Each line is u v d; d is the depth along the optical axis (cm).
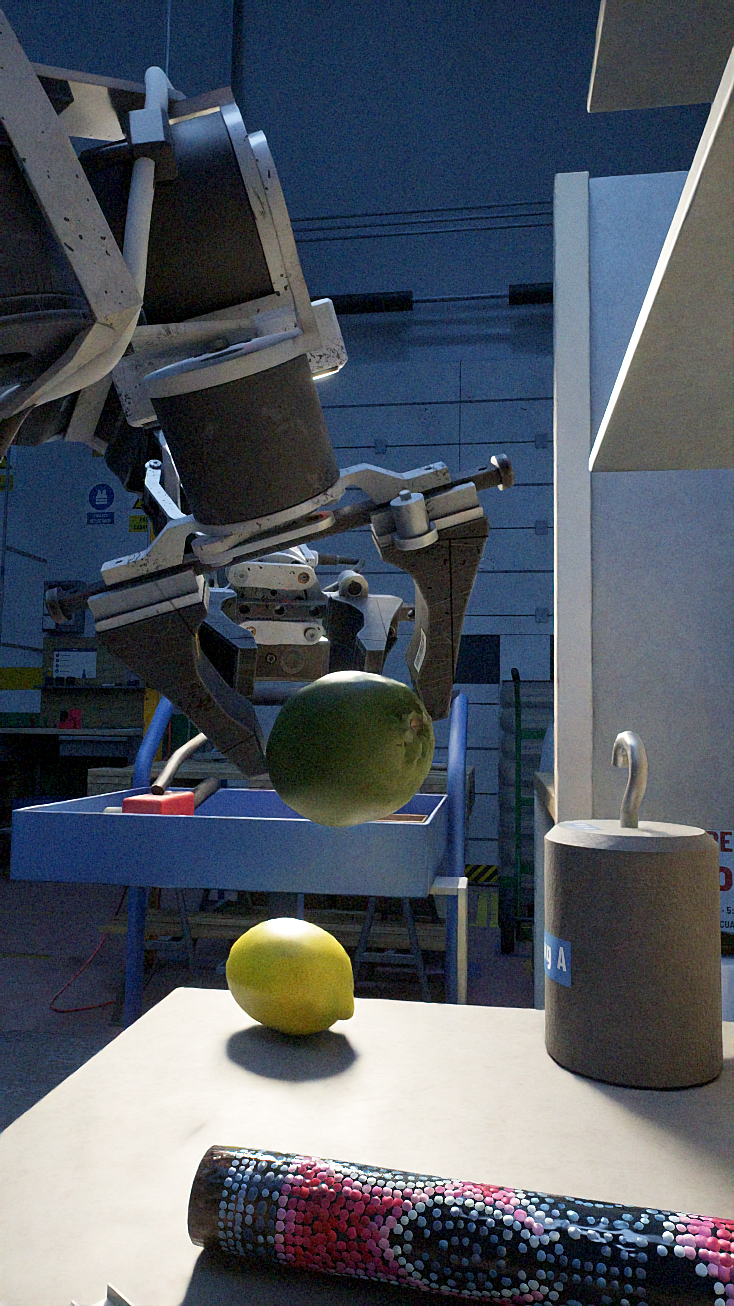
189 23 602.2
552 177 554.8
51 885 501.9
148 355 27.7
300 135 582.9
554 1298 30.2
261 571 48.9
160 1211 37.6
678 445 57.4
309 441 29.4
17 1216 37.0
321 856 82.2
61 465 588.1
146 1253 34.6
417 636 35.7
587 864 53.2
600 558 100.4
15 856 86.7
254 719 35.7
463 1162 42.2
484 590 532.3
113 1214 37.3
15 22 622.7
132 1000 118.3
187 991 68.2
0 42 20.2
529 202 523.7
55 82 23.4
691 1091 50.8
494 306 553.3
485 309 554.0
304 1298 32.1
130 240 23.8
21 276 20.6
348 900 352.2
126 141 26.0
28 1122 45.7
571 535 99.7
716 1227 30.5
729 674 97.3
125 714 564.2
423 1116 47.1
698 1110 48.3
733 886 253.6
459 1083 51.5
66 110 25.3
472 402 543.3
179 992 67.9
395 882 81.0
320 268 572.7
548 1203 31.9
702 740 97.1
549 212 521.4
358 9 584.4
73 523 583.2
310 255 574.5
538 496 532.4
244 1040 57.9
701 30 58.2
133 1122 45.9
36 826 86.7
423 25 576.6
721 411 51.1
